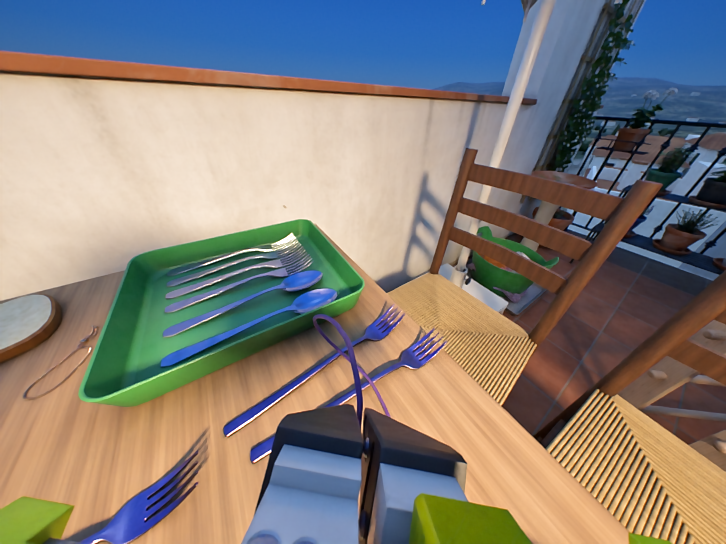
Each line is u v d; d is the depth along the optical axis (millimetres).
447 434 199
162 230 569
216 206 611
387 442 68
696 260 1270
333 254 371
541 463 185
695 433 833
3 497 159
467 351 589
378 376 230
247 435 193
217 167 572
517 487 173
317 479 56
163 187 531
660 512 365
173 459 178
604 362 1054
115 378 212
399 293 753
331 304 269
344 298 276
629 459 416
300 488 56
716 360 387
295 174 692
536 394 925
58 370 231
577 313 1302
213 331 271
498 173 603
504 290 1333
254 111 561
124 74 414
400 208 1036
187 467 175
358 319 299
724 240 2763
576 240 506
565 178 1506
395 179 935
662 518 358
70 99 403
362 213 920
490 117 1096
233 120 546
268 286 338
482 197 901
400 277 1319
